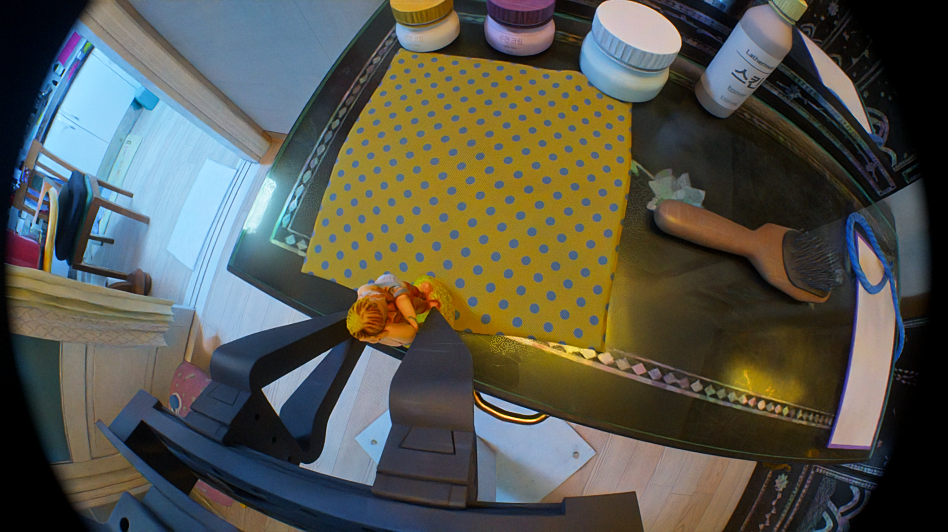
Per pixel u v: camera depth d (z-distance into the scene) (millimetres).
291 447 83
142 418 54
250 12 399
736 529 591
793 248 174
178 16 381
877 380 139
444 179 230
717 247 191
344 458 858
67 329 373
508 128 234
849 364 158
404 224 225
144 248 1111
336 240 228
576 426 824
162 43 467
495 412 275
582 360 202
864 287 165
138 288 962
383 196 231
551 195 220
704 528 681
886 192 150
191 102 678
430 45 247
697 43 217
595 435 812
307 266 226
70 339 376
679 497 730
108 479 455
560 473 787
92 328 476
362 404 888
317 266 225
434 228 223
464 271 215
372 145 241
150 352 791
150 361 792
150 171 1219
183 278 1041
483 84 244
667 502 733
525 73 243
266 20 425
